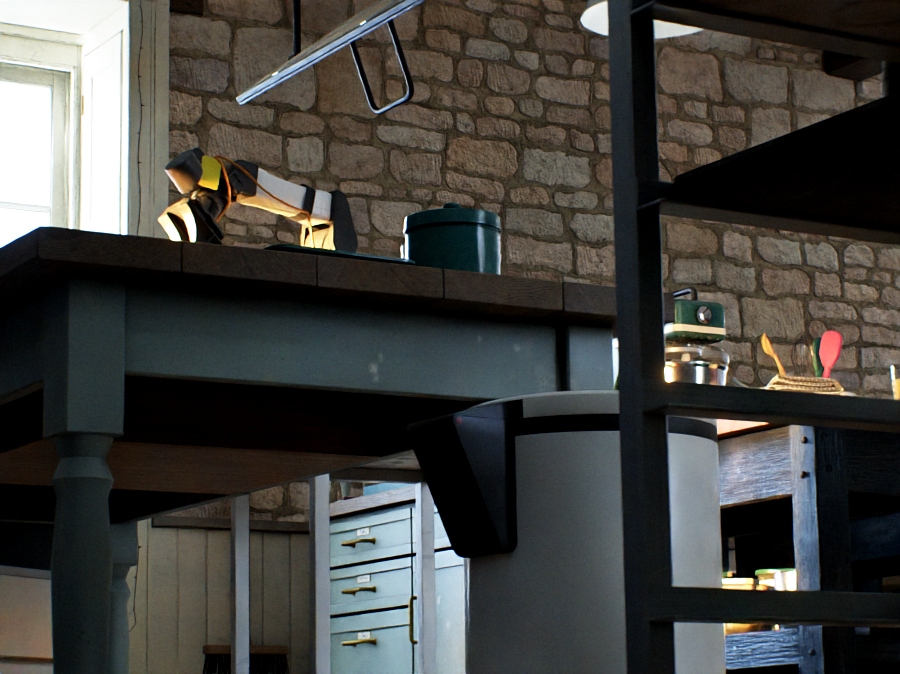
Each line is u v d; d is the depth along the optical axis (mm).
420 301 2992
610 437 2659
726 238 8510
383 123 7844
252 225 7526
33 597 4918
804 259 8682
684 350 5871
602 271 8201
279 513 7407
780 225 1610
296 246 2921
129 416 3420
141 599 7046
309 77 7722
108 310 2805
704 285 8422
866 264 8830
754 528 5971
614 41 1596
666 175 8415
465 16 8077
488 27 8123
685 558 2670
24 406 3782
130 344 2829
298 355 2944
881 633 5102
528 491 2669
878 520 6825
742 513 6018
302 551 7366
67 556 2744
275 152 7609
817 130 1435
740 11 1591
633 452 1540
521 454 2681
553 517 2651
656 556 1527
